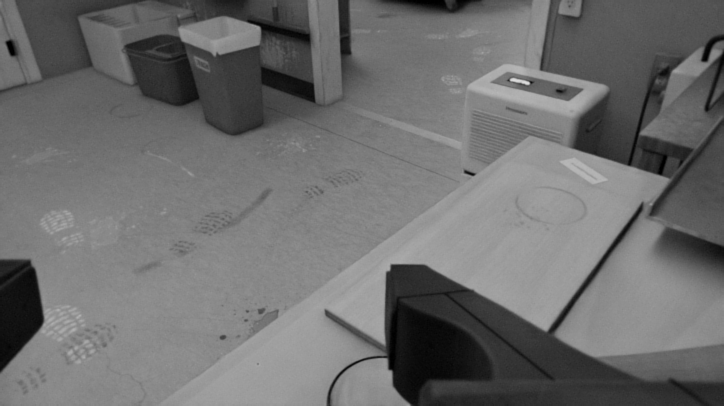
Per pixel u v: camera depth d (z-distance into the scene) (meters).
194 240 1.889
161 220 1.997
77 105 2.928
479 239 0.683
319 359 0.547
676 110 1.104
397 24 4.035
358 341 0.565
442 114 2.693
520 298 0.594
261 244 1.859
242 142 2.503
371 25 4.033
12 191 2.200
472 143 1.701
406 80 3.088
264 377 0.530
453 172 2.223
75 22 3.296
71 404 1.342
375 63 3.340
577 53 1.829
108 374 1.416
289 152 2.405
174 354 1.466
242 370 0.538
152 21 3.092
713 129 0.800
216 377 0.532
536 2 1.837
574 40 1.818
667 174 1.797
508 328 0.098
